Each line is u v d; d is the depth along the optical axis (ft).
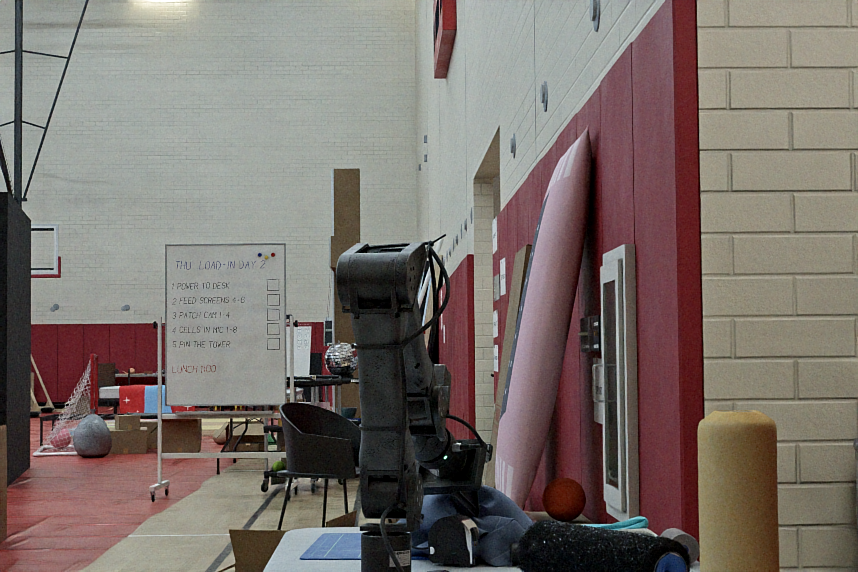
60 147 110.789
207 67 111.435
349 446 23.429
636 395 13.272
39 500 34.923
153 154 110.969
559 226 15.734
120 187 110.765
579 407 17.289
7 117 110.789
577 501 15.854
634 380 13.278
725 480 4.689
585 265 16.683
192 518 30.637
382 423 5.609
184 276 35.345
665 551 5.341
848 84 11.559
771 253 11.471
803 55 11.560
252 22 111.716
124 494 36.308
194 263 35.355
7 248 38.740
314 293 110.780
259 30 111.700
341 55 111.786
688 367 11.411
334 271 50.608
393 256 5.536
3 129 110.733
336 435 25.490
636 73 13.234
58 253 110.369
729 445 4.688
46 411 95.352
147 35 111.427
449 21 49.033
